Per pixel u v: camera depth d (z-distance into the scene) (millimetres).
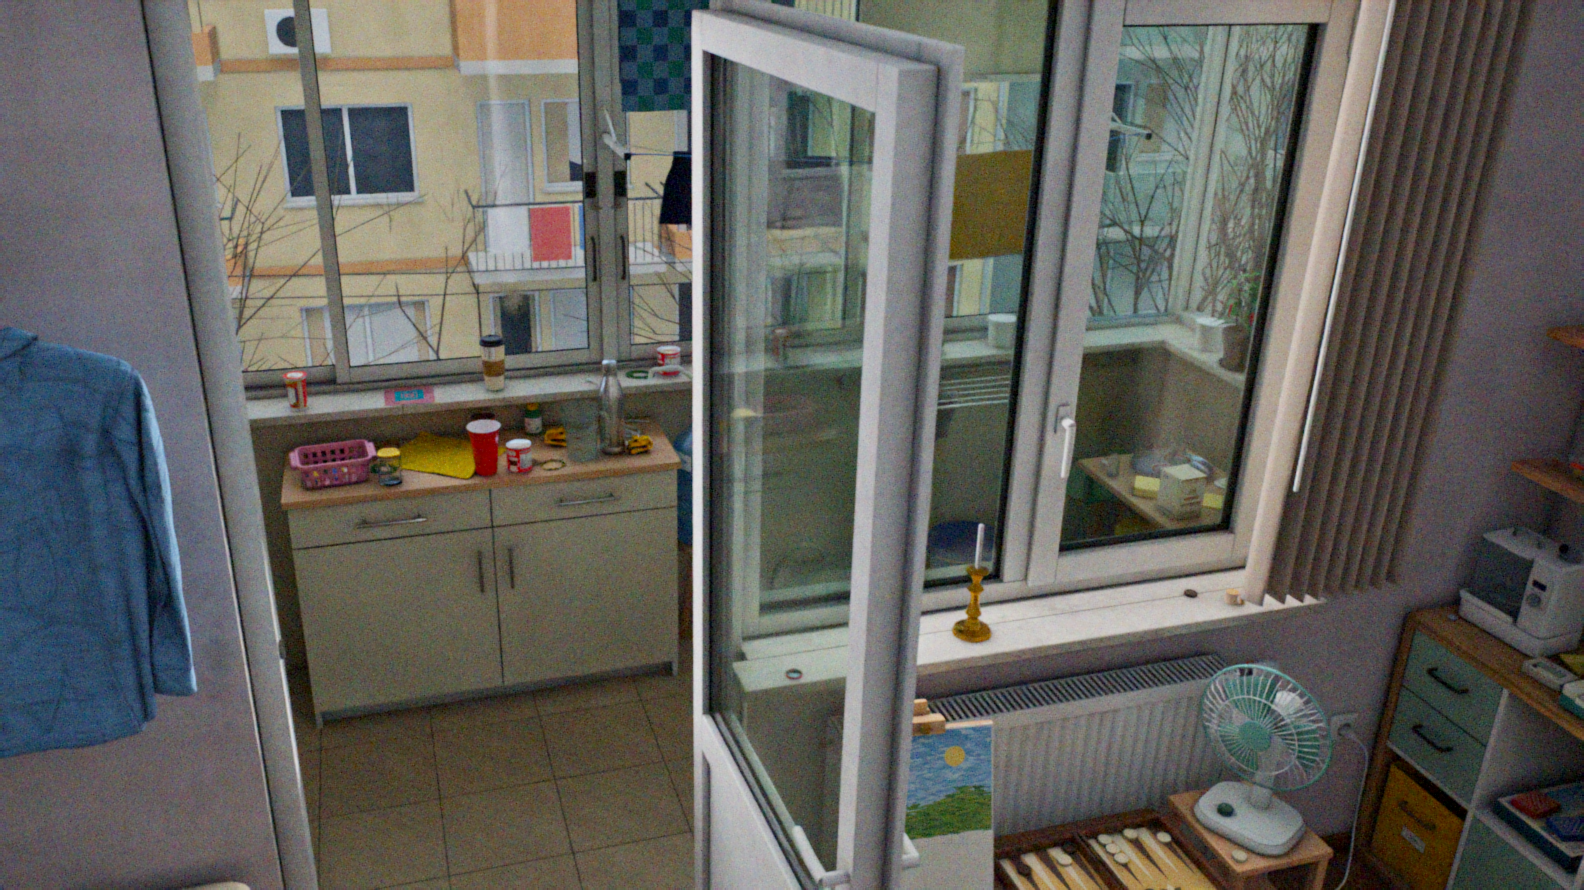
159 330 2176
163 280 2148
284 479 3839
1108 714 2971
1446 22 2487
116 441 2036
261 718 2548
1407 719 3329
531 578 4021
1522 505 3275
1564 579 2999
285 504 3695
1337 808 3522
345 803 3706
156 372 2201
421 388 4131
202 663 2426
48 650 2160
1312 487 2855
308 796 3731
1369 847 3549
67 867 2508
